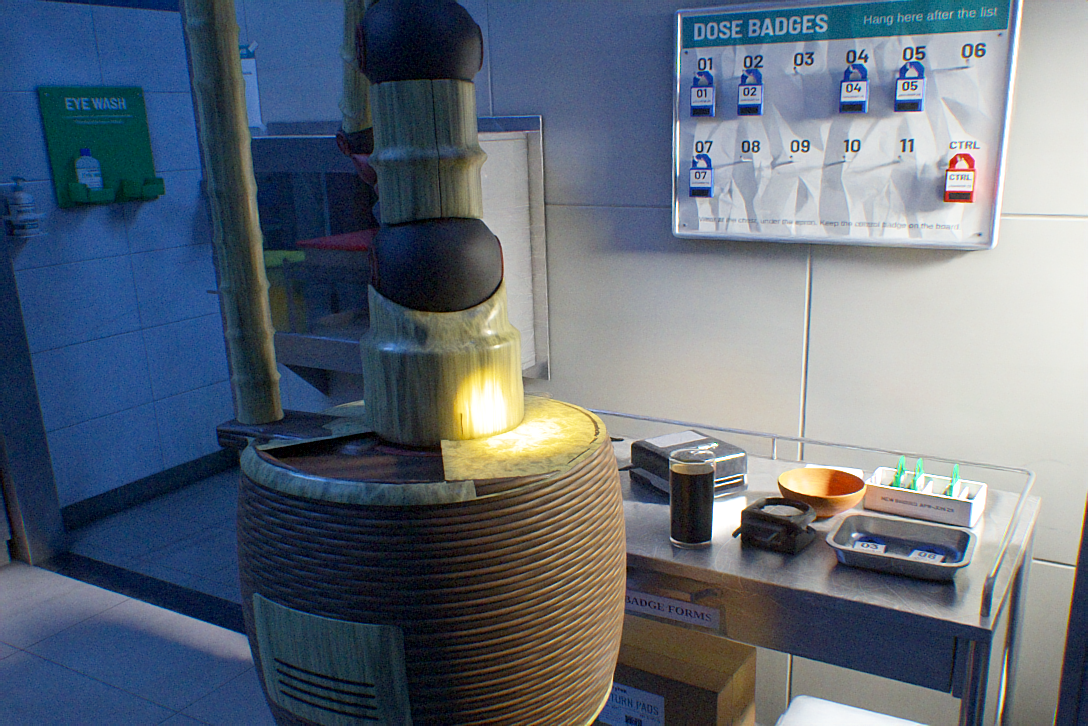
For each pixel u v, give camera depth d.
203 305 3.807
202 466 3.907
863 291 1.619
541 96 1.813
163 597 2.943
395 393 0.960
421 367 0.942
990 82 1.431
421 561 0.848
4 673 2.558
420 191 0.925
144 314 3.590
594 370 1.919
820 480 1.501
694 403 1.830
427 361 0.939
